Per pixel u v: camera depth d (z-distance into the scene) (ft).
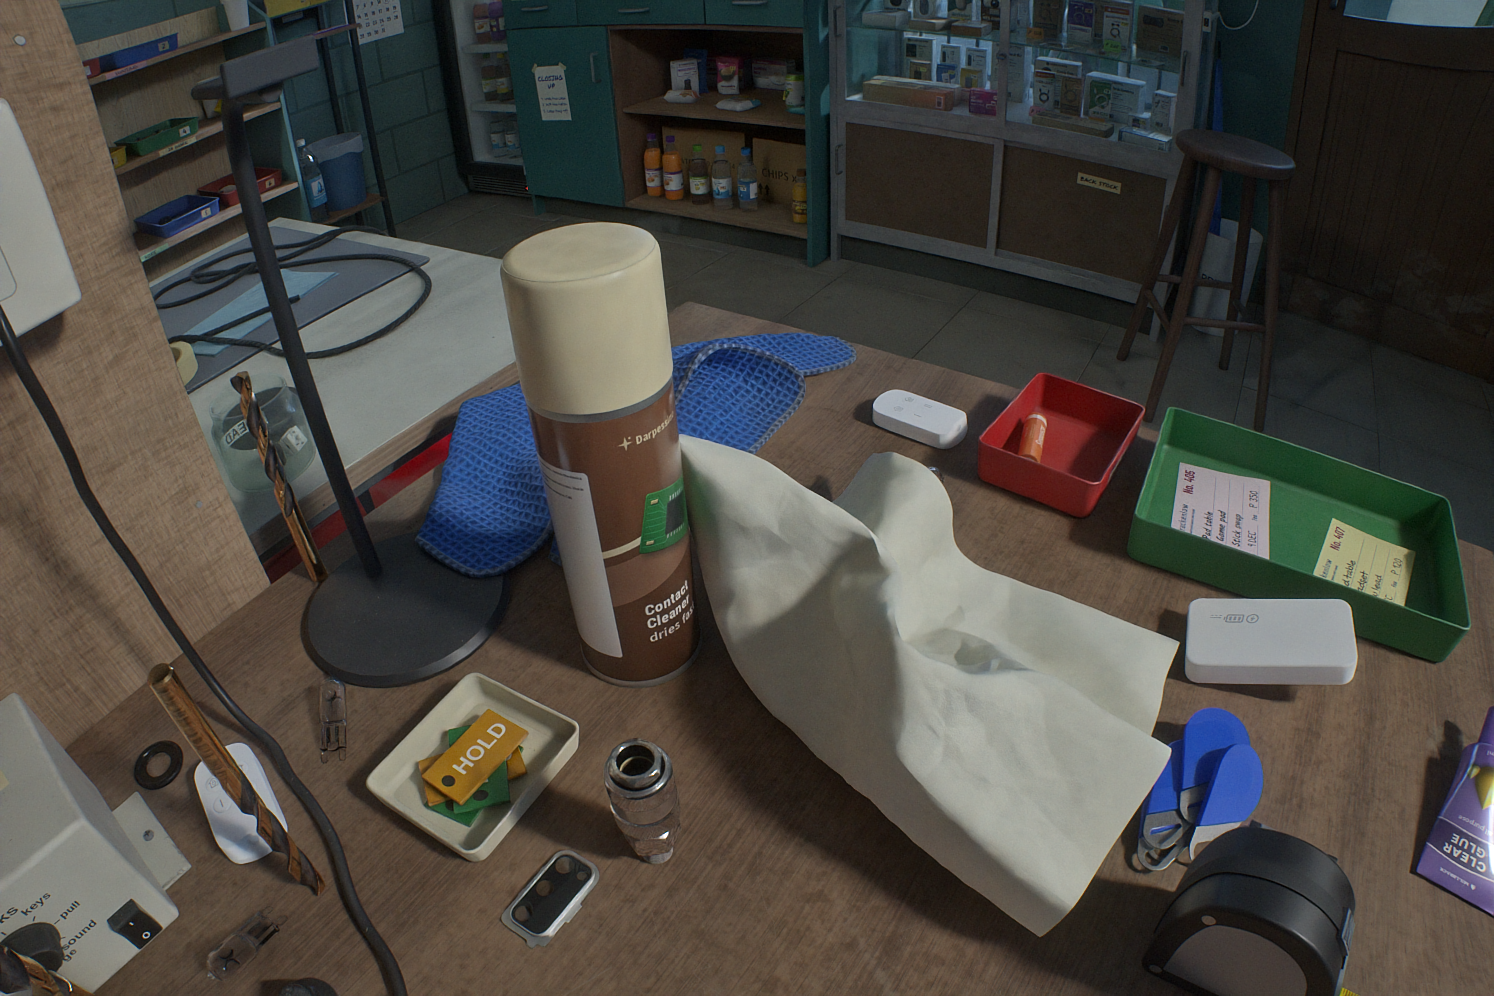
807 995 0.872
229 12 6.710
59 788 0.796
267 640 1.355
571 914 0.965
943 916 0.939
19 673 1.053
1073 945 0.885
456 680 1.280
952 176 7.469
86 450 1.088
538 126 9.556
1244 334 7.254
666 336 0.998
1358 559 1.346
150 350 1.142
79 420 1.064
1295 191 6.929
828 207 8.480
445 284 2.541
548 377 0.950
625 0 7.920
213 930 0.913
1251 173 4.869
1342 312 7.228
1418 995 0.748
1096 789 0.909
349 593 1.408
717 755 1.155
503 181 10.944
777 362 1.817
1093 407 1.710
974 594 1.364
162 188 7.733
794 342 2.035
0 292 0.800
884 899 0.965
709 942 0.933
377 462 1.834
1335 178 6.625
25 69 0.832
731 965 0.908
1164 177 6.359
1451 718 1.045
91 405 1.076
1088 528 1.486
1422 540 1.372
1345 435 5.878
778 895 0.980
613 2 8.009
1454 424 5.945
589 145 9.287
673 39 9.177
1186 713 1.141
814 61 7.389
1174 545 1.339
